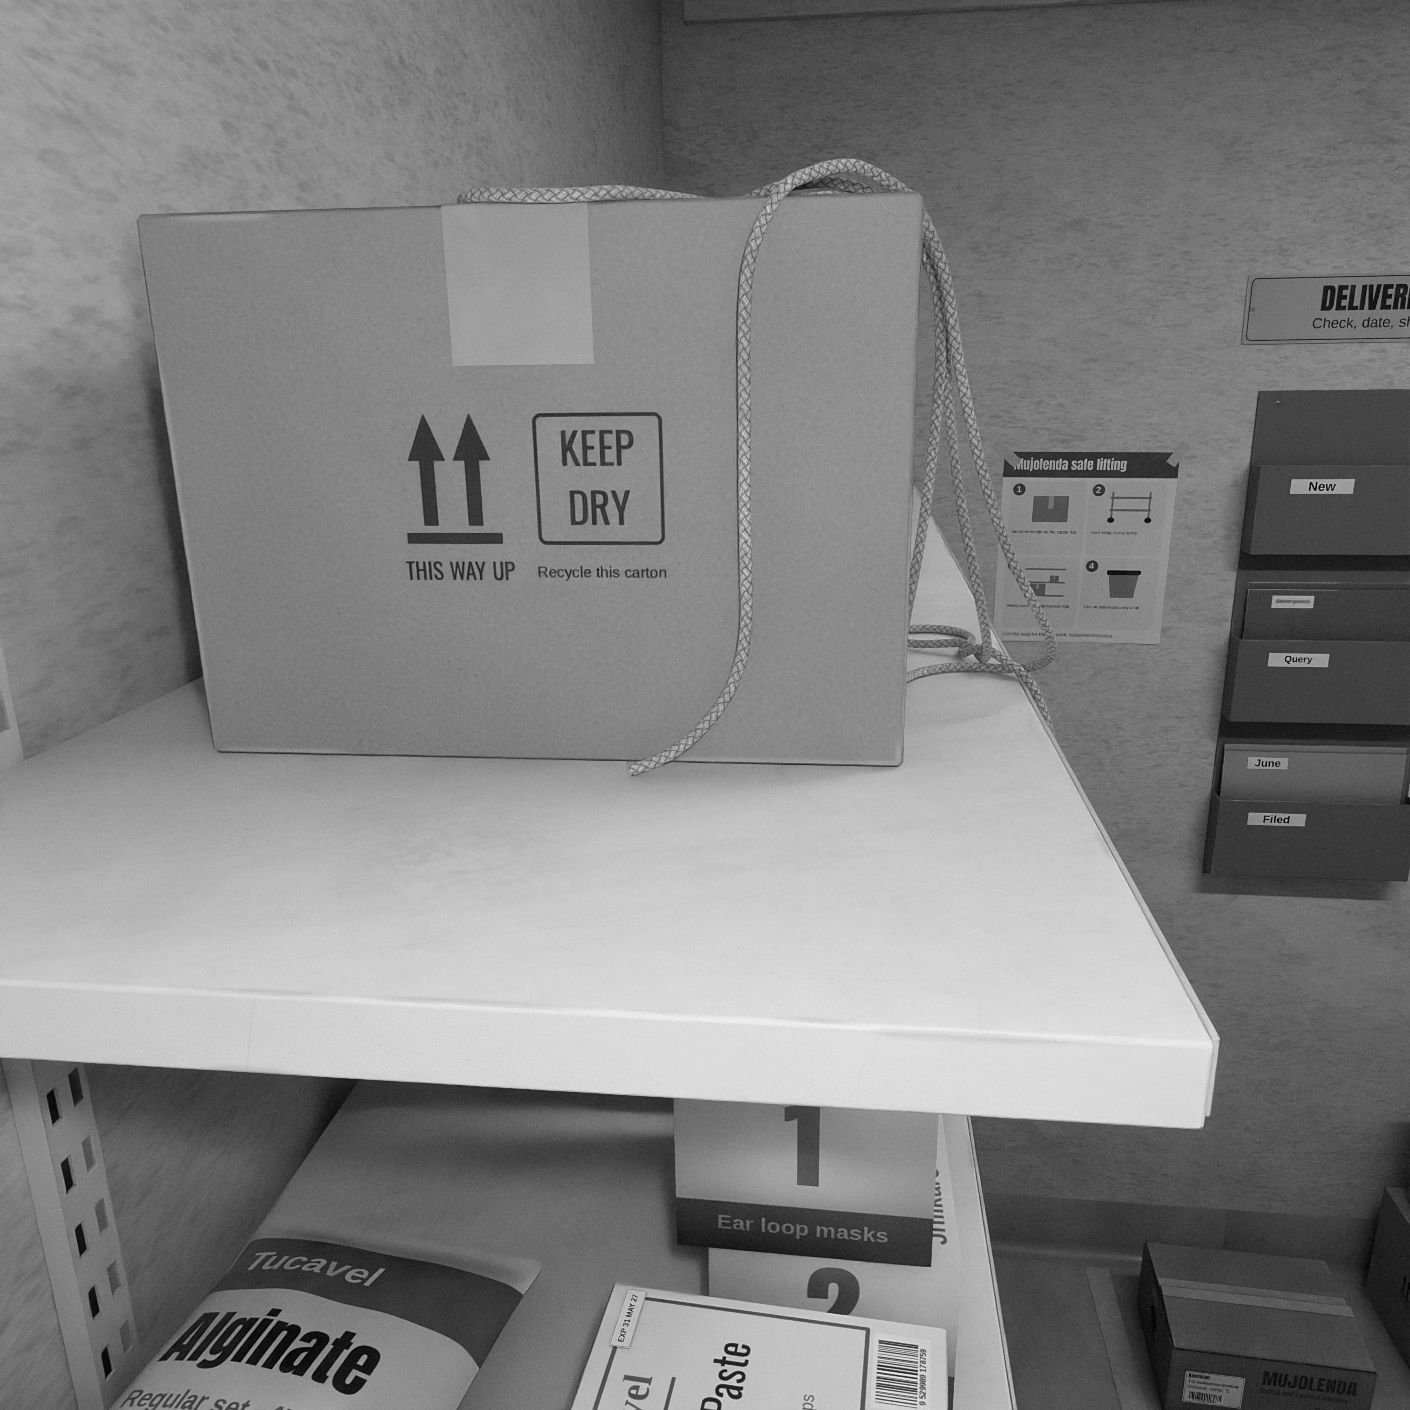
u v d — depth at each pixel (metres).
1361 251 1.838
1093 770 2.134
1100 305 1.905
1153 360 1.920
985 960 0.273
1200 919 2.194
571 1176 0.641
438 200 0.879
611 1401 0.391
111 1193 0.505
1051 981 0.263
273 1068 0.268
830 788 0.386
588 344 0.373
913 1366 0.403
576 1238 0.595
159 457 0.530
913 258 0.356
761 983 0.264
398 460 0.391
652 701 0.406
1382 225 1.824
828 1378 0.399
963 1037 0.245
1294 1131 2.299
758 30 1.848
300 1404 0.444
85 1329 0.472
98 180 0.483
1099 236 1.876
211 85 0.566
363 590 0.405
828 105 1.867
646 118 1.749
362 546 0.401
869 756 0.404
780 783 0.391
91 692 0.485
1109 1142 2.355
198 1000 0.265
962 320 1.937
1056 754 0.417
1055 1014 0.250
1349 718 2.000
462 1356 0.484
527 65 1.110
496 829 0.355
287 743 0.426
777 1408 0.388
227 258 0.377
